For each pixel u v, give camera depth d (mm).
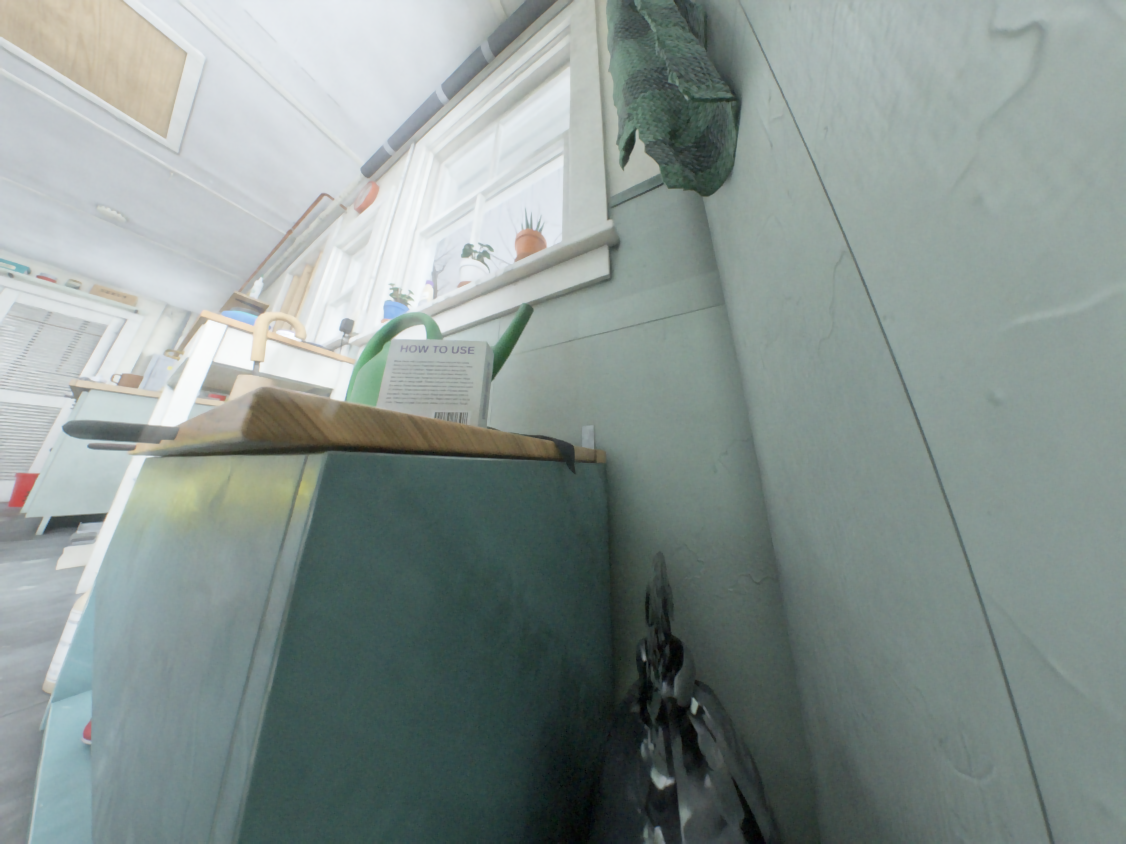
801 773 249
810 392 177
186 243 2093
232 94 1227
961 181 71
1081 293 52
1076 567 57
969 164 69
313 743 79
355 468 100
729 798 127
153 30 1012
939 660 96
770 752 263
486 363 250
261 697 72
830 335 146
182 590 137
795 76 142
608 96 694
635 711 159
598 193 582
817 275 151
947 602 91
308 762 77
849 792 172
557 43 957
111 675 176
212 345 674
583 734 243
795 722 260
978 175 67
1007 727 73
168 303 2897
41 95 1173
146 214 1829
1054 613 61
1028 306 61
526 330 605
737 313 343
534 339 585
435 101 1210
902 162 89
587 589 290
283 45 1080
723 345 392
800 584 233
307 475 94
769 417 268
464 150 1275
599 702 285
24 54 1035
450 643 128
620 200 564
